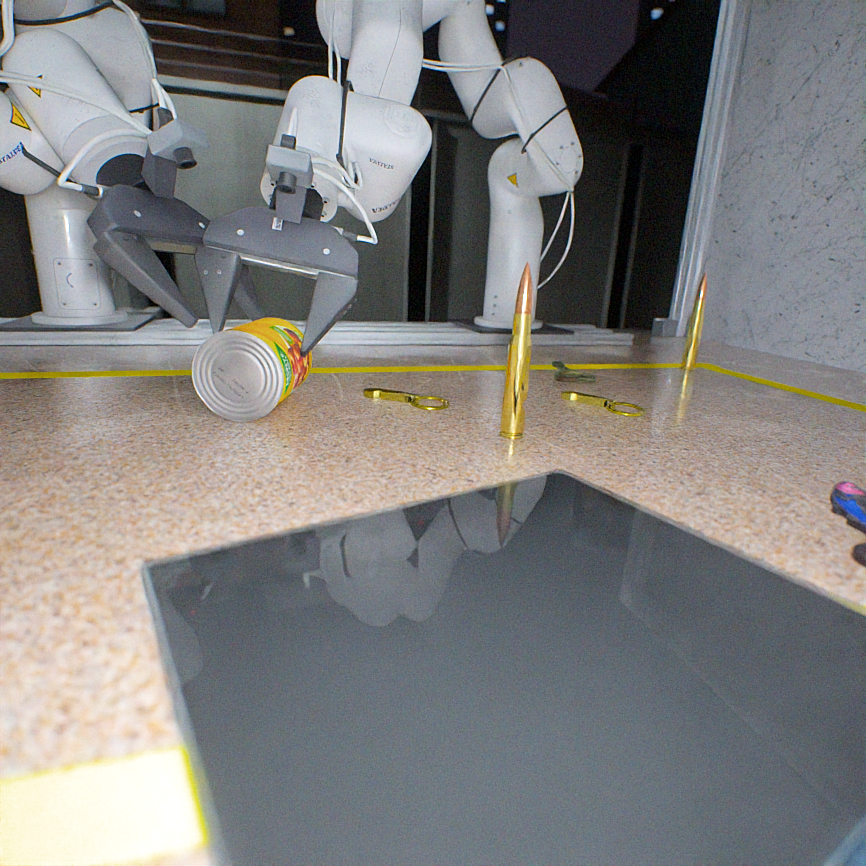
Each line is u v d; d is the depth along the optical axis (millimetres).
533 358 835
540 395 602
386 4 605
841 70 866
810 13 909
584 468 391
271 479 346
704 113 1093
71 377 584
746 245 1062
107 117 463
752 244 1048
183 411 481
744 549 286
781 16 960
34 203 734
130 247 427
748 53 1031
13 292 1998
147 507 301
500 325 969
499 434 454
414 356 803
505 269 955
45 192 728
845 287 882
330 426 458
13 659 186
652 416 538
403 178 588
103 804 139
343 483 346
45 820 134
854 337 872
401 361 760
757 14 1007
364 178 591
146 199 477
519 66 776
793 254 967
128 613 213
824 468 414
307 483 343
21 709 166
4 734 157
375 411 509
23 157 488
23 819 134
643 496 347
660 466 402
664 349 1000
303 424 460
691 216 1146
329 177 507
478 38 798
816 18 900
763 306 1032
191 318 450
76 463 356
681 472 392
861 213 851
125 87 744
